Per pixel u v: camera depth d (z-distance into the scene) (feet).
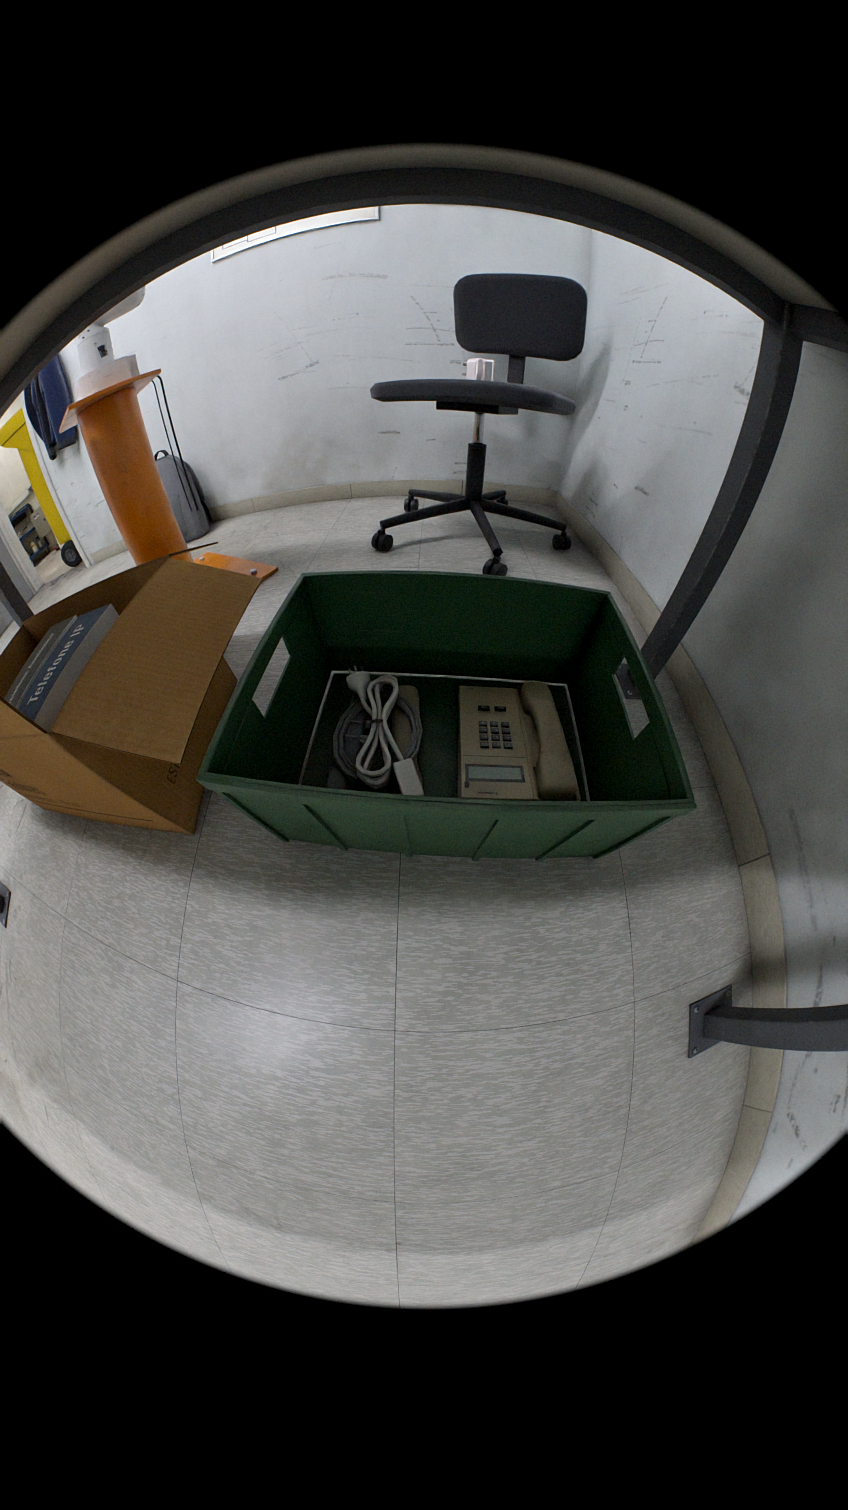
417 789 1.200
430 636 1.580
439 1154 0.533
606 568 2.635
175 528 1.880
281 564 2.653
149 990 0.823
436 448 3.170
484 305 1.353
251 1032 0.818
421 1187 0.406
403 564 2.562
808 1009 0.311
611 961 1.004
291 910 1.140
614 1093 0.638
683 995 0.852
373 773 1.223
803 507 0.607
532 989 0.971
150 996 0.806
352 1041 0.850
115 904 1.021
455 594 1.366
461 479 3.521
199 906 1.101
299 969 1.005
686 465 1.302
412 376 2.369
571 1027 0.861
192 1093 0.562
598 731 1.363
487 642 1.585
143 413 1.975
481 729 1.435
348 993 0.965
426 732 1.599
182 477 2.638
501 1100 0.693
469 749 1.371
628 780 1.078
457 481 3.527
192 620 0.991
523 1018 0.904
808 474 0.493
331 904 1.166
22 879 0.911
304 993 0.949
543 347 1.592
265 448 2.966
